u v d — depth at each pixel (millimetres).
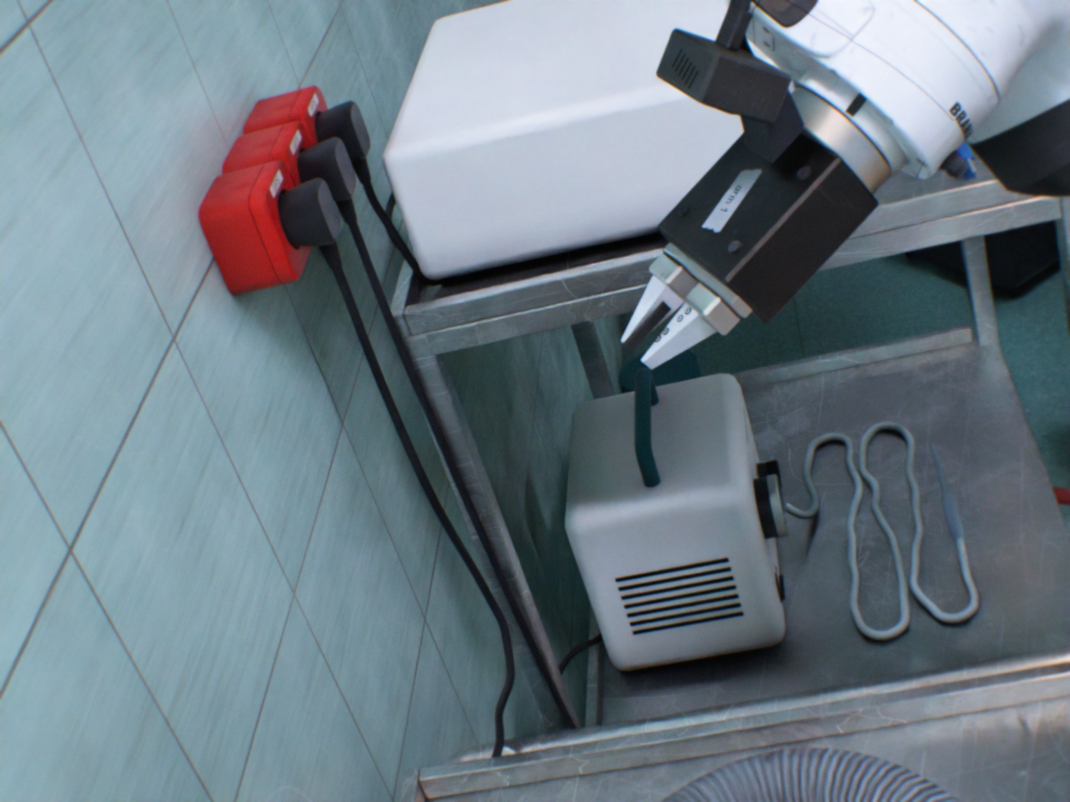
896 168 702
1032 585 1503
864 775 916
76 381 780
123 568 788
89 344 802
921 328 2528
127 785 745
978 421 1746
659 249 1088
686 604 1494
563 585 1845
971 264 1810
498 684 1461
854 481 1710
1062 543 1540
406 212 1136
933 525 1621
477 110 1131
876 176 698
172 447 875
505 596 1244
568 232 1132
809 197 682
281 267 991
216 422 943
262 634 944
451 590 1372
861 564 1603
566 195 1116
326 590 1068
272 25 1204
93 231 833
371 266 1097
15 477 705
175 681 818
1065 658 1064
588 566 1479
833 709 1006
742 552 1456
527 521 1726
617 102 1077
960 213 1046
